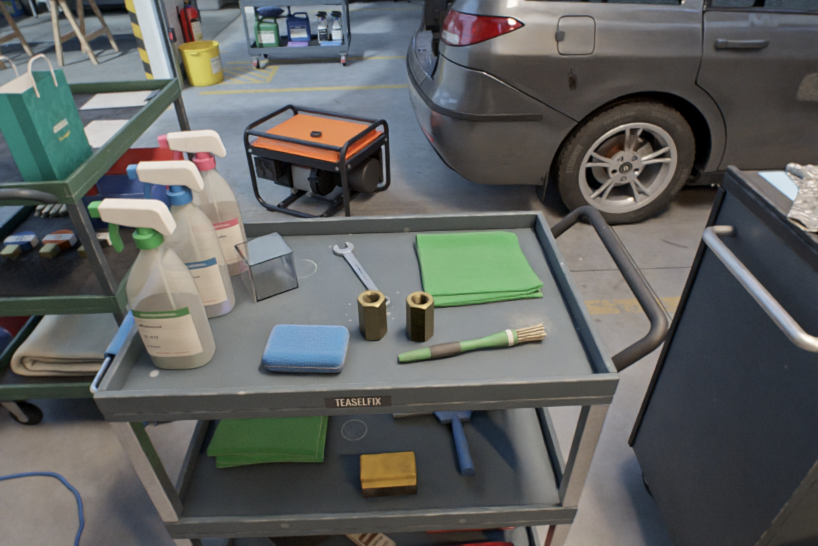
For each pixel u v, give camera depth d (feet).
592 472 5.193
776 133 7.972
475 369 2.578
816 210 2.859
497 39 7.145
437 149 8.581
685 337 3.892
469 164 8.302
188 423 5.764
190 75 15.492
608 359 2.454
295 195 9.542
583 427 2.583
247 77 16.285
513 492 3.192
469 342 2.647
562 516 3.026
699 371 3.717
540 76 7.354
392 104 13.970
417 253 3.392
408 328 2.741
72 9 27.347
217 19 23.901
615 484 5.082
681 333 3.947
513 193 9.869
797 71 7.375
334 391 2.347
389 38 20.041
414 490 3.173
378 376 2.554
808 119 7.819
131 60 18.397
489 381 2.362
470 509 2.989
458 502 3.147
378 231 3.589
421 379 2.533
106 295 4.560
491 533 4.058
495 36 7.161
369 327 2.698
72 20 17.214
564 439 5.512
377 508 3.127
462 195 9.841
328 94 14.754
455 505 3.132
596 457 5.329
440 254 3.301
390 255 3.379
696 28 7.148
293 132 8.962
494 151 8.057
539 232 3.495
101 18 18.842
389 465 3.154
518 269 3.164
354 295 3.059
